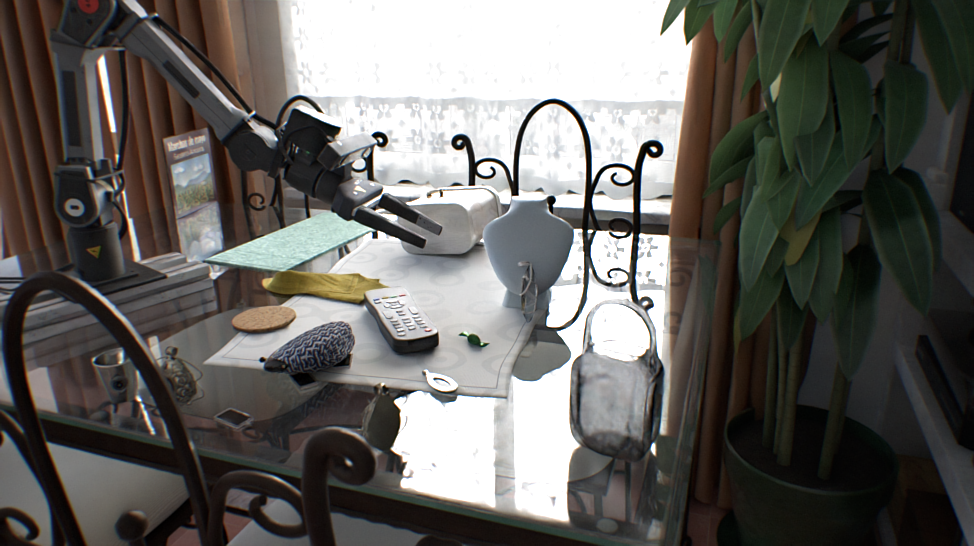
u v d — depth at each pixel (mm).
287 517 959
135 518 522
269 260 1284
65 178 989
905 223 1083
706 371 1649
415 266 1246
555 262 1035
